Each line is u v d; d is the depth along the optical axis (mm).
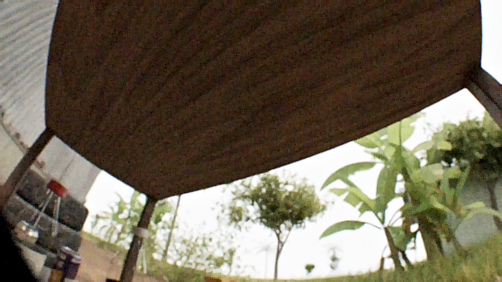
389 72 274
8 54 900
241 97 310
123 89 300
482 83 234
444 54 247
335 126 353
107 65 264
